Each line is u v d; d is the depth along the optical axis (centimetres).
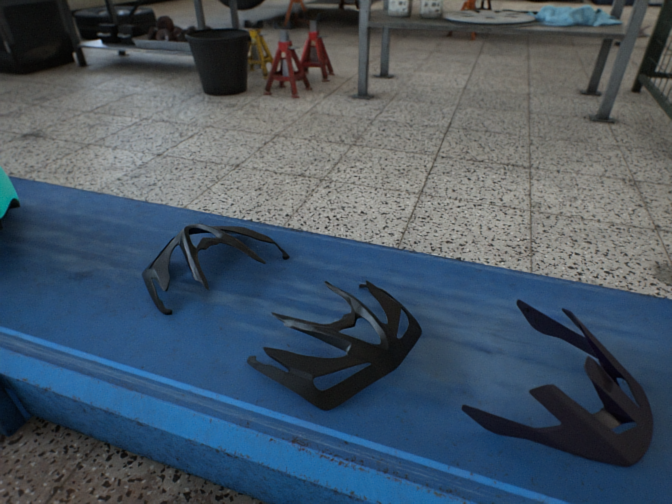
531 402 54.8
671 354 61.1
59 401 59.9
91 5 450.2
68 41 265.6
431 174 140.0
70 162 148.2
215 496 58.7
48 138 166.4
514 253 104.4
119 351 61.7
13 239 85.1
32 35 244.8
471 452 49.4
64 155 153.0
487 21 176.0
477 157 150.9
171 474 61.2
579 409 48.0
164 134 169.6
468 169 143.0
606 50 201.7
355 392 54.2
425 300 70.4
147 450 59.1
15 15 234.5
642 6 157.8
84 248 82.5
